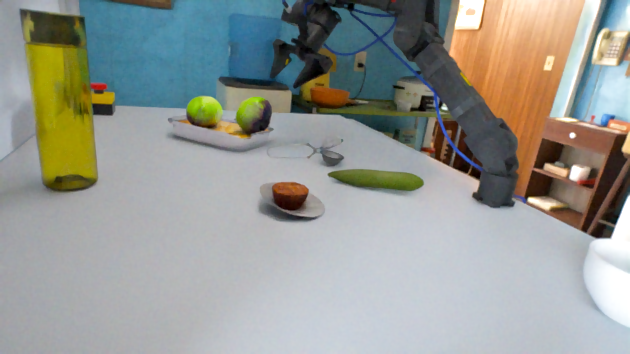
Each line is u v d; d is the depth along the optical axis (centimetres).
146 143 82.7
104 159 70.3
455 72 69.7
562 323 38.8
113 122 96.9
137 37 177.1
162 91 188.9
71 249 41.9
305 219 55.4
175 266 41.0
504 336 36.0
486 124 66.4
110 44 174.3
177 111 118.4
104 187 58.5
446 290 42.2
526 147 343.1
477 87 393.8
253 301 36.9
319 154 89.2
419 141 258.5
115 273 38.7
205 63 191.8
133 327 32.1
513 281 45.5
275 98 176.4
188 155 77.9
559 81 303.3
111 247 43.1
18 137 71.8
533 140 336.5
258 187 65.3
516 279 46.0
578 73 290.9
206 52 190.2
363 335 34.1
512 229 60.0
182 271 40.3
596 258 39.8
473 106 67.8
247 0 189.0
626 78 265.6
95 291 35.8
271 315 35.3
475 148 68.3
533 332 37.0
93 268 39.1
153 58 182.5
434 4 73.8
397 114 189.5
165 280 38.5
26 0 77.2
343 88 224.4
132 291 36.4
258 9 192.3
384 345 33.2
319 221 55.3
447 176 83.5
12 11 70.1
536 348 34.9
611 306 38.7
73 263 39.6
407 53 74.5
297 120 125.4
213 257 43.4
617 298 37.8
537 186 314.8
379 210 61.5
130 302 34.9
